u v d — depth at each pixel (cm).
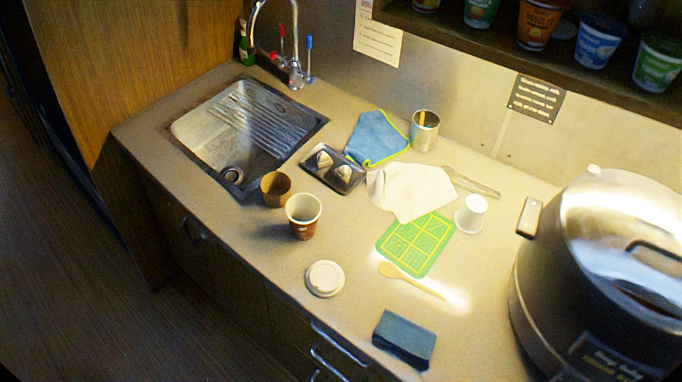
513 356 59.2
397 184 94.6
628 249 46.3
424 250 79.4
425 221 86.3
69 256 147.6
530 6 65.2
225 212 86.2
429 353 58.6
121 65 104.5
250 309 105.7
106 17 96.9
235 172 116.7
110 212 112.3
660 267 44.2
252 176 115.9
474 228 82.8
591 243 49.2
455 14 80.5
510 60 67.4
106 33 98.0
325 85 132.9
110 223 146.4
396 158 104.6
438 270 75.2
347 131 113.6
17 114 222.1
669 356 39.3
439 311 67.2
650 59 55.9
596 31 59.9
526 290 56.8
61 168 190.1
